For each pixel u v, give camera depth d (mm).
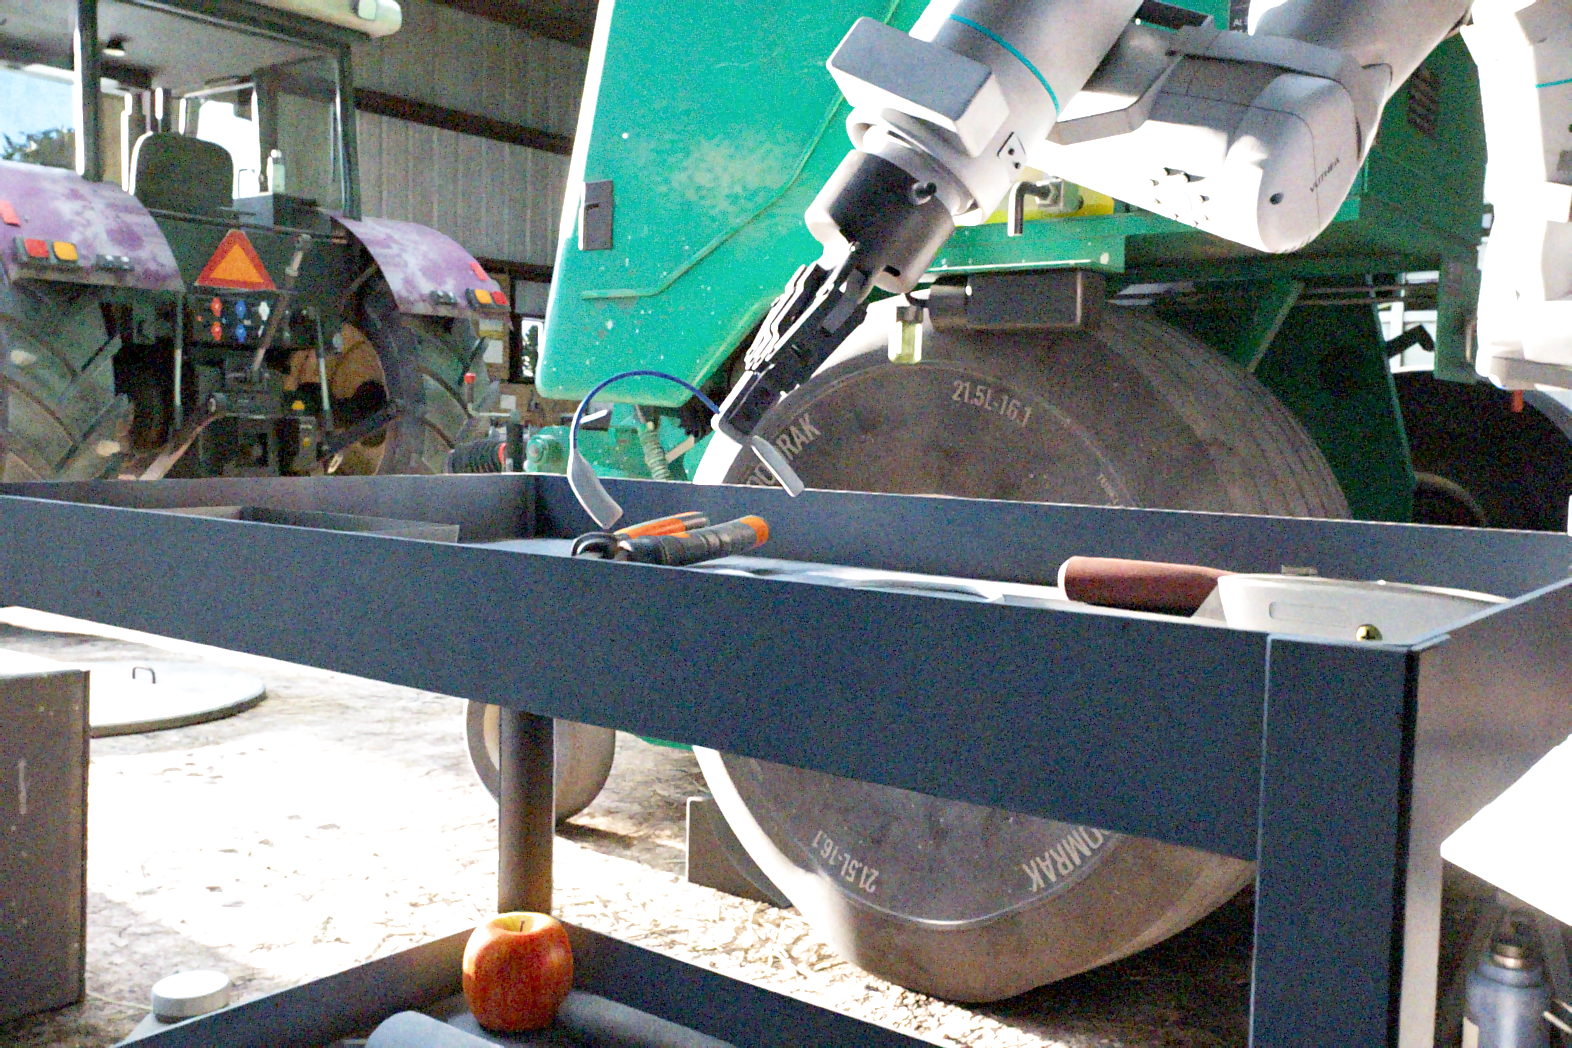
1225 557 754
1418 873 296
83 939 2147
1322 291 2451
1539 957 2074
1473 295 2249
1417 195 1968
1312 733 298
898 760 365
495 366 14785
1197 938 2529
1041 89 797
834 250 826
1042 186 1958
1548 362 1139
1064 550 810
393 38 13822
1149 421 1982
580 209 3256
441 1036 843
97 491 817
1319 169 804
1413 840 291
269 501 904
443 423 6635
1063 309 1945
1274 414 2183
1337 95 786
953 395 2161
